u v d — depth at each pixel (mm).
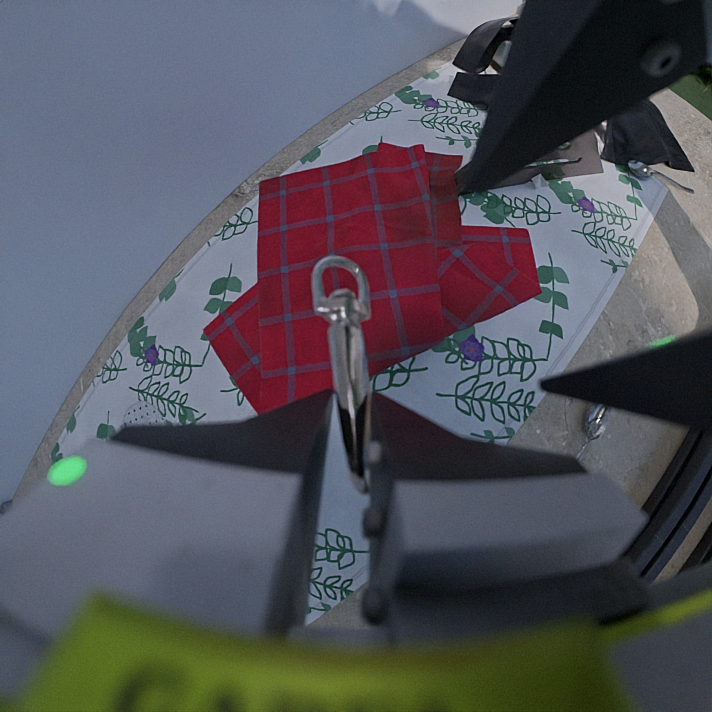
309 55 251
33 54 97
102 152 186
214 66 199
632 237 266
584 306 263
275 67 240
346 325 88
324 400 84
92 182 198
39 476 320
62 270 228
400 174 310
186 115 221
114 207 234
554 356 260
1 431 255
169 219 301
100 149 183
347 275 284
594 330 258
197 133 245
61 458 316
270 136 315
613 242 268
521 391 259
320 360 285
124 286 312
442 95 333
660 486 212
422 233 286
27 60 97
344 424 82
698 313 239
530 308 271
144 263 315
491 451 51
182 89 197
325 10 212
